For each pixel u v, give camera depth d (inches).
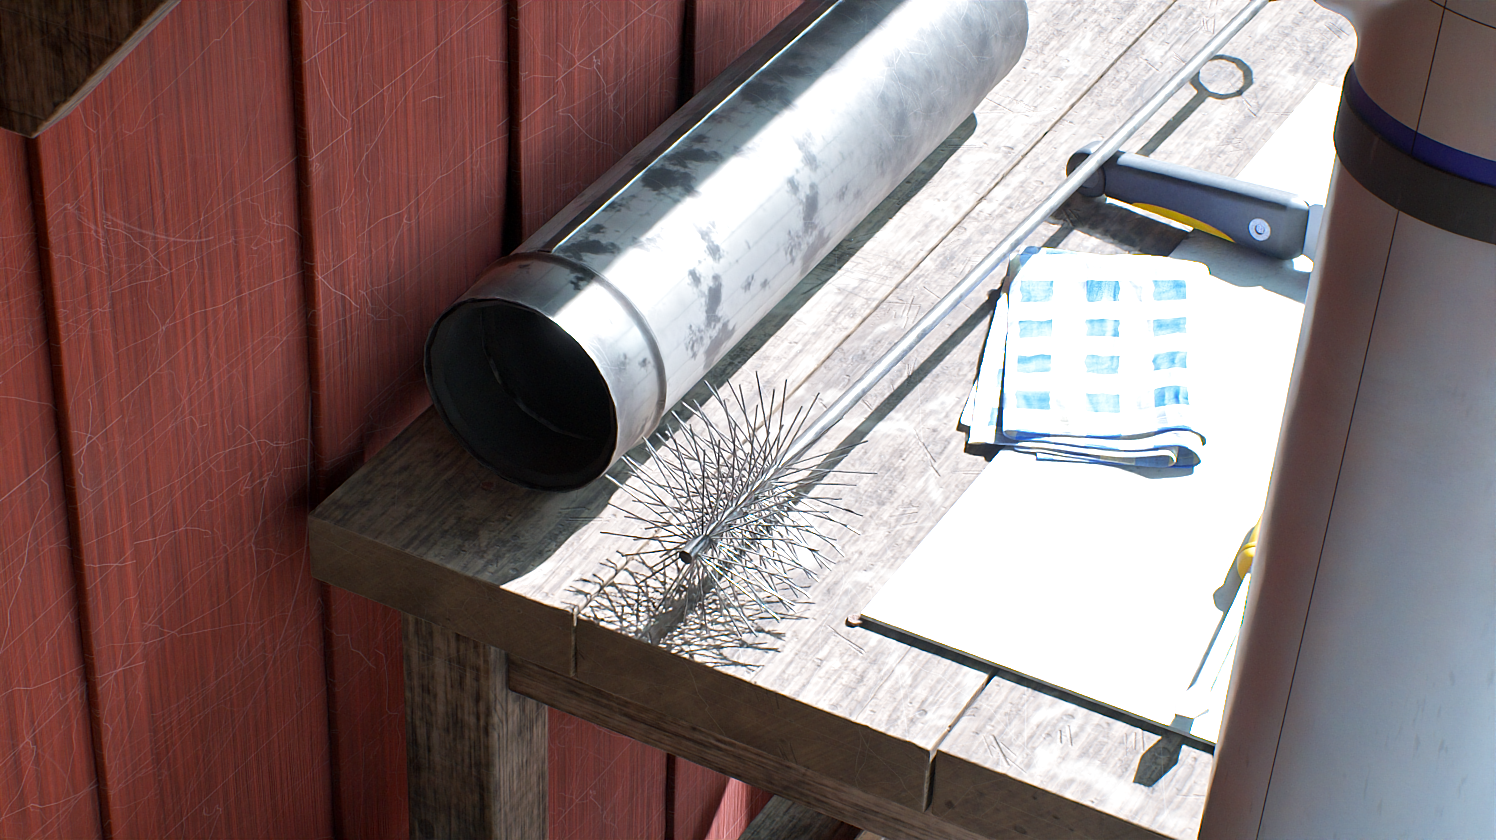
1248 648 46.79
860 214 77.05
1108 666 66.45
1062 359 74.52
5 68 55.73
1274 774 46.66
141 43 61.61
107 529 65.15
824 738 65.85
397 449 72.07
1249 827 47.43
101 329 62.81
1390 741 45.31
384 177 70.94
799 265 74.60
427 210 73.03
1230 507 70.80
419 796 75.58
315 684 75.32
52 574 64.53
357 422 72.58
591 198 72.07
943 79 79.16
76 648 66.10
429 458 71.84
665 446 68.67
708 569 66.32
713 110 74.75
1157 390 73.25
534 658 68.91
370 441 74.03
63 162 60.08
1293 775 46.38
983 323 76.55
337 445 72.12
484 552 69.25
